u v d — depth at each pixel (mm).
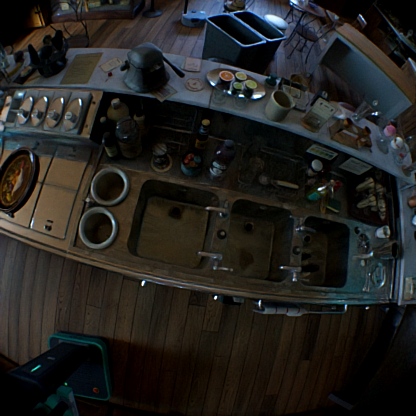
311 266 1329
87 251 1007
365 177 1335
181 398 1550
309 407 1657
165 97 985
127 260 1051
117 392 1466
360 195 1377
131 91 974
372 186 1233
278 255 1328
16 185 986
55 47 792
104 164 1145
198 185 1204
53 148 1083
